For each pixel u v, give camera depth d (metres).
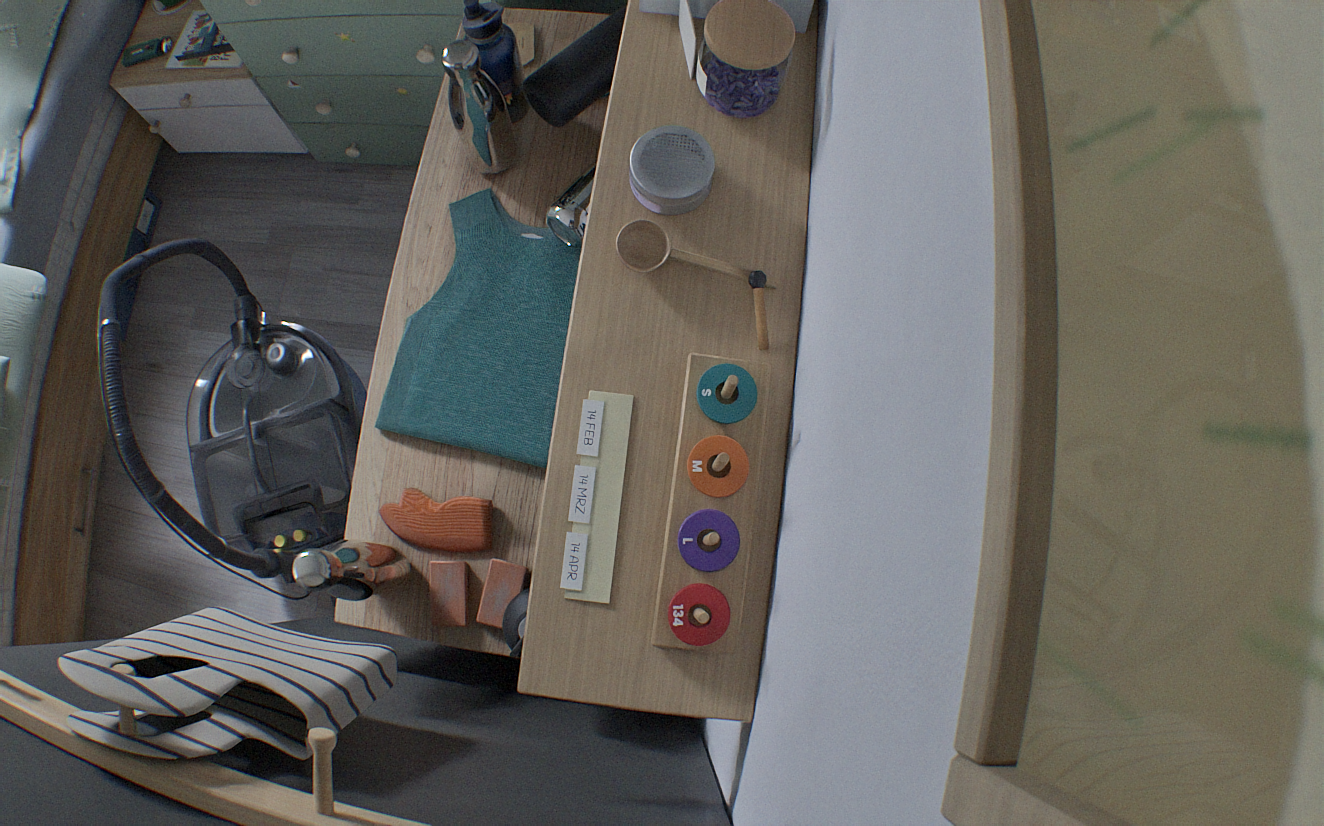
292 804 0.389
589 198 0.991
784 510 0.585
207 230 2.040
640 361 0.617
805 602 0.458
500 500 1.004
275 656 0.562
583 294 0.626
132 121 1.741
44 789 0.303
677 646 0.567
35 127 1.376
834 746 0.336
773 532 0.595
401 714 0.751
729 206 0.640
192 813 0.360
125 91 1.613
